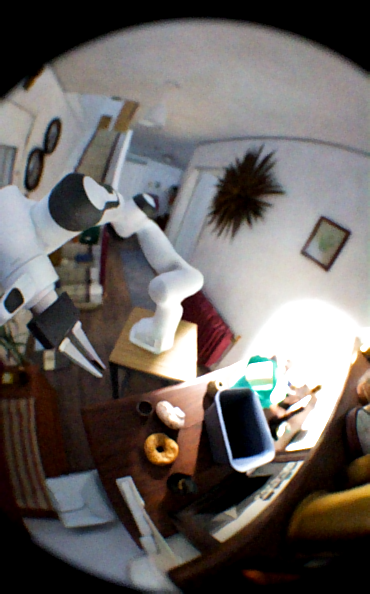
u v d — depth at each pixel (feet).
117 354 2.087
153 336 2.284
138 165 9.925
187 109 2.736
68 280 5.376
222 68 0.817
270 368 1.633
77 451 2.223
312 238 2.825
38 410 1.663
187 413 1.400
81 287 5.503
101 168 6.334
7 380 1.527
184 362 2.454
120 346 2.207
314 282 2.945
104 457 0.801
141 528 0.300
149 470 0.860
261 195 3.437
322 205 2.515
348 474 0.195
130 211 1.562
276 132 2.607
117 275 8.168
